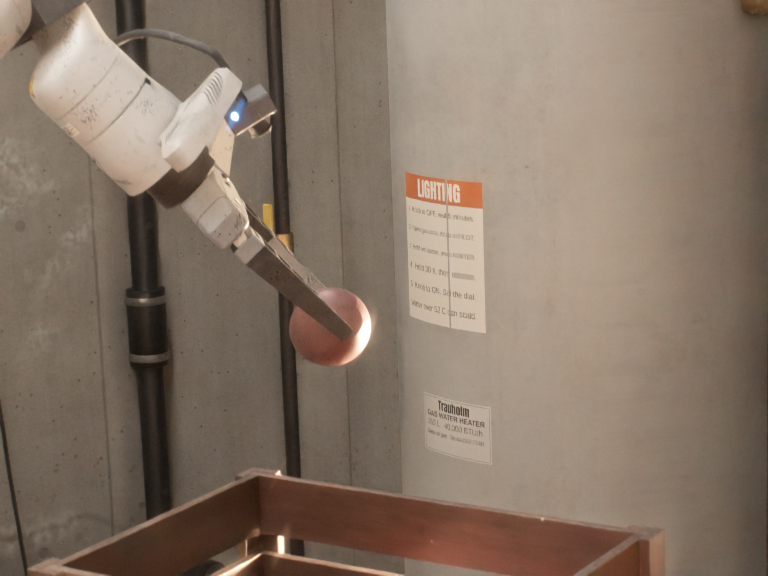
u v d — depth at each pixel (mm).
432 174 2647
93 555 1575
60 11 1382
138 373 3632
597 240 2549
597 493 2618
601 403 2592
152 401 3631
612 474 2612
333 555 3931
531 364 2602
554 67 2513
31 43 3445
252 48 3771
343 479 3869
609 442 2603
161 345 3610
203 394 3797
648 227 2550
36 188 3489
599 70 2505
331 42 3688
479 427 2660
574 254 2557
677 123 2533
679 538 2644
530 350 2599
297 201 3837
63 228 3537
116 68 1396
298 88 3780
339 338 1472
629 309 2568
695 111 2539
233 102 1452
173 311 3724
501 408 2635
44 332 3538
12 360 3500
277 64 2794
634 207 2541
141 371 3624
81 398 3609
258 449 3907
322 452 3905
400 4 2664
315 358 1496
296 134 3807
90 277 3589
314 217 3807
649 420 2601
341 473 3871
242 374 3855
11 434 3518
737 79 2566
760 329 2668
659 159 2535
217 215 1409
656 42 2505
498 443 2648
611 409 2594
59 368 3569
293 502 1748
